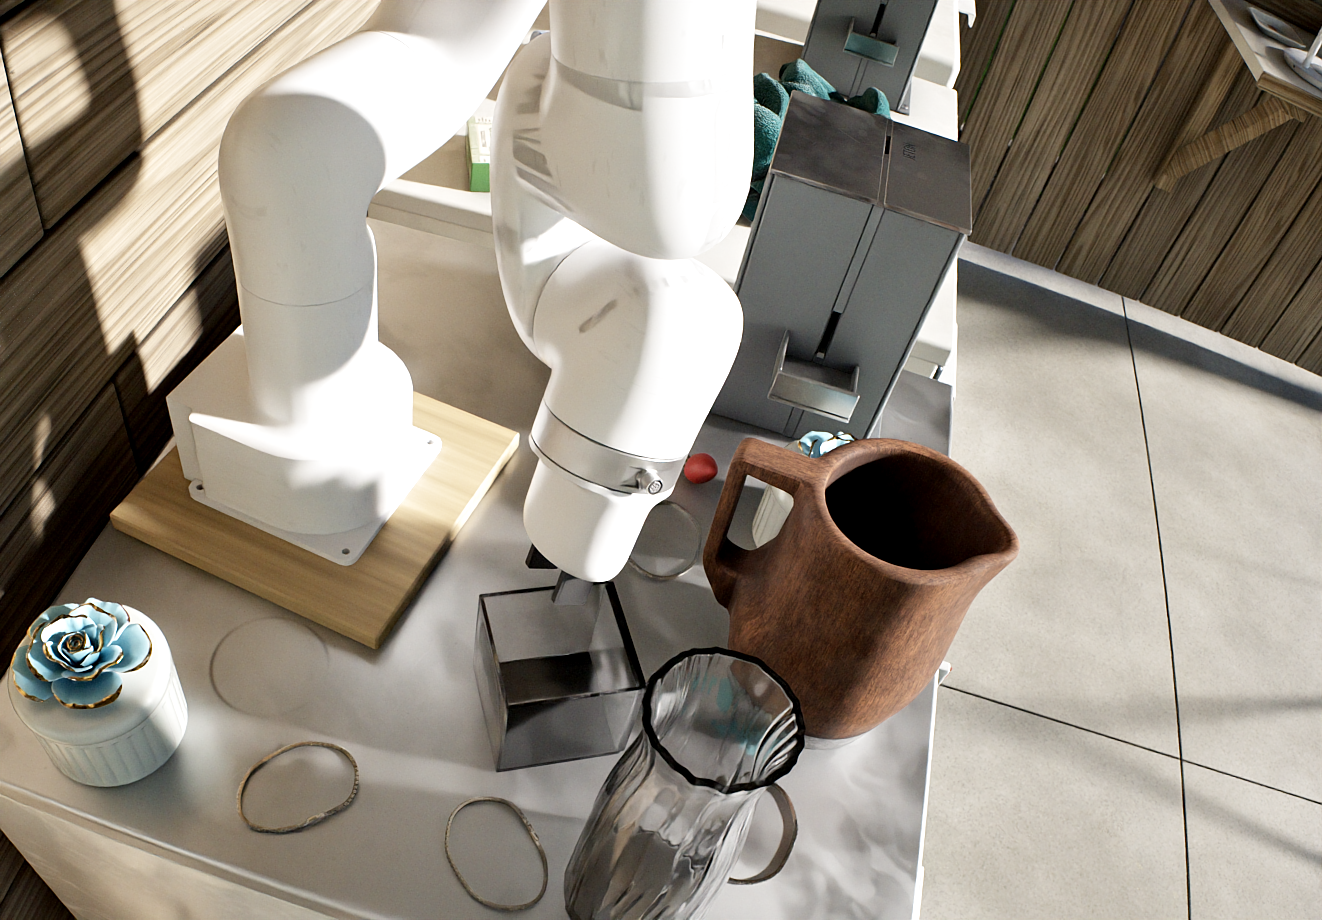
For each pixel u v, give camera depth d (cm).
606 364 45.8
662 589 70.2
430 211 94.4
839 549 51.3
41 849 64.0
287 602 64.2
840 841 61.0
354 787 58.5
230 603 64.7
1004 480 210.6
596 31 34.5
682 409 47.1
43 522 67.2
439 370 79.7
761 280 70.2
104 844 58.2
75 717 51.5
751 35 36.1
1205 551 208.4
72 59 53.4
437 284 85.8
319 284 53.0
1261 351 261.1
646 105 36.0
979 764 168.8
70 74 53.8
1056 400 229.9
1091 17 200.9
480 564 69.3
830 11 110.9
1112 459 220.8
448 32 51.1
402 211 95.2
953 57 136.4
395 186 93.7
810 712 59.1
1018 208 243.1
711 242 41.2
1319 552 215.3
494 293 86.1
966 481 54.8
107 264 64.8
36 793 55.5
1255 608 200.9
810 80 105.8
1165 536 208.9
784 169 63.3
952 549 57.2
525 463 75.2
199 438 62.1
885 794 63.3
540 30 110.9
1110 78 210.3
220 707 60.4
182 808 56.4
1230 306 244.2
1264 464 230.5
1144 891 158.7
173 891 61.8
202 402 62.2
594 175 38.9
